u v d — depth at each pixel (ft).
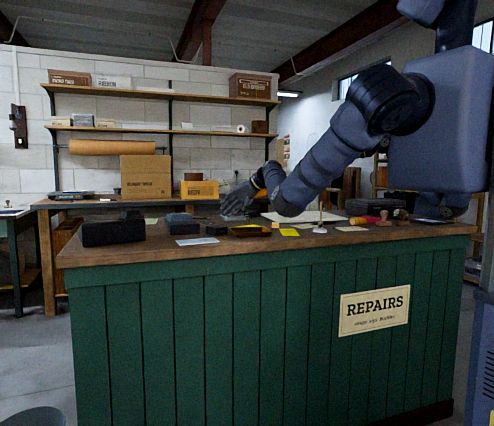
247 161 11.926
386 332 4.306
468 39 2.221
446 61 1.939
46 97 9.583
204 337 3.464
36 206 7.545
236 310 3.533
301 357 3.895
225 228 3.798
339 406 4.190
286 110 24.582
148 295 3.196
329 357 4.039
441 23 2.326
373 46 15.653
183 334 3.364
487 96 1.989
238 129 11.106
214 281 3.409
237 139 11.703
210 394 3.550
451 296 4.642
